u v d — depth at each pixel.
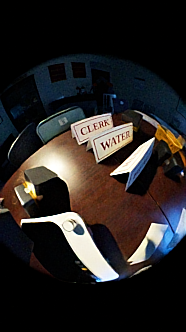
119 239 0.097
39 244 0.051
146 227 0.096
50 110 1.425
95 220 0.130
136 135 0.260
